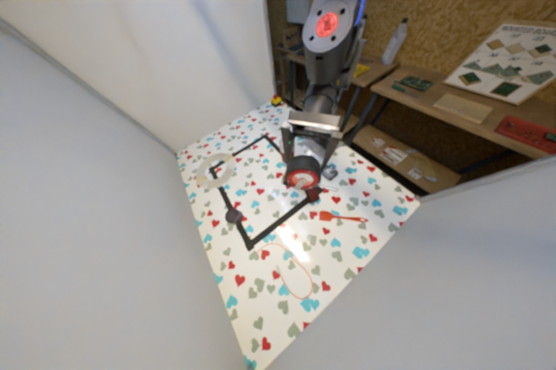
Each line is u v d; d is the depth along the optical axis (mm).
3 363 127
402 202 558
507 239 211
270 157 771
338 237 524
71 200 257
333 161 706
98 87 502
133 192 406
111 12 412
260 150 808
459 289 205
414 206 544
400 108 1291
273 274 488
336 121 199
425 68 999
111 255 263
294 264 497
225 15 576
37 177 232
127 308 236
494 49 698
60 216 230
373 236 509
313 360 286
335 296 435
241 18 614
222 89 793
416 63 1023
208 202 674
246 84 859
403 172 1221
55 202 234
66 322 173
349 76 367
